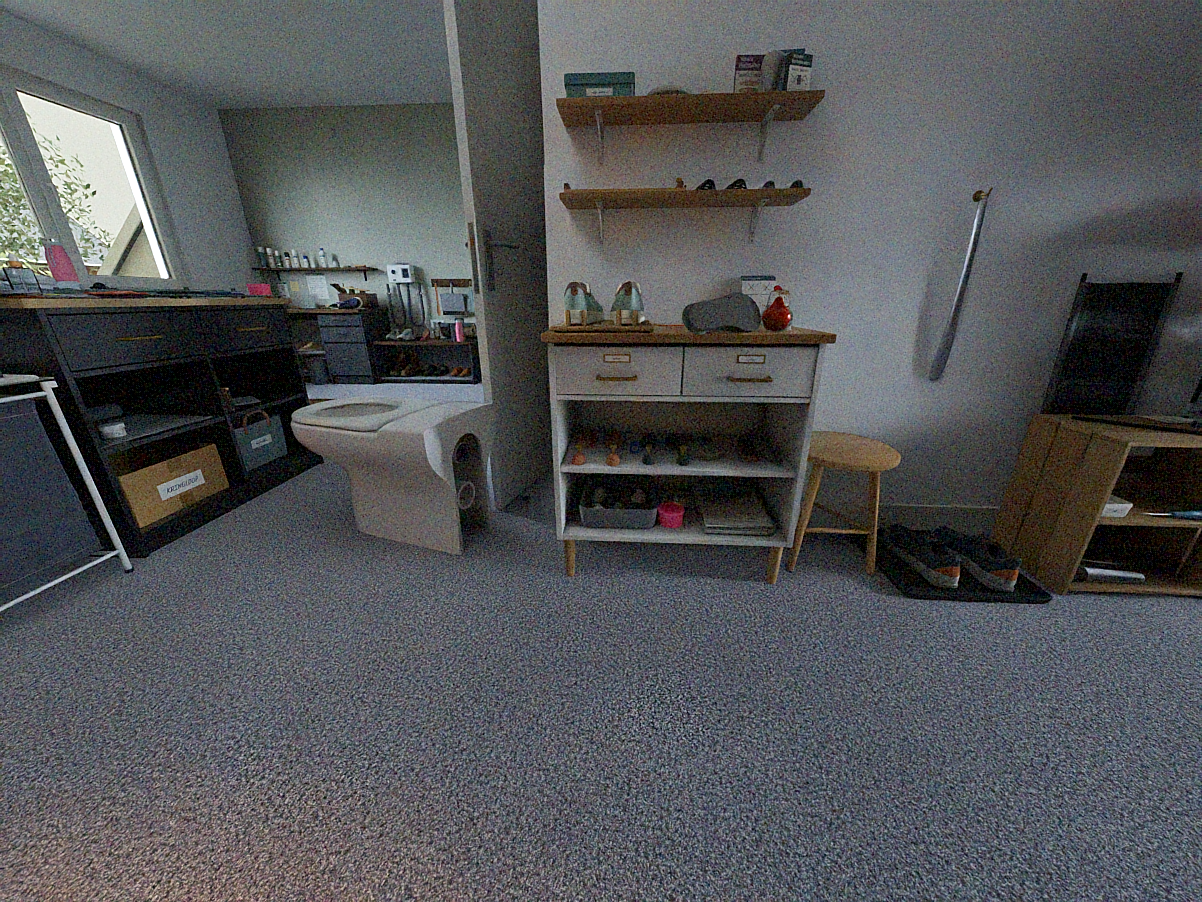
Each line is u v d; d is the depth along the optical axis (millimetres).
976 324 1334
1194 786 761
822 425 1474
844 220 1261
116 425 1411
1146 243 1233
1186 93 1116
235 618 1162
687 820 711
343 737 847
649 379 1087
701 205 1243
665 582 1303
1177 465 1294
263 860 663
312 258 4371
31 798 747
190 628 1128
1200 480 1242
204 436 1746
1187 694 936
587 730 859
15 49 2688
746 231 1287
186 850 676
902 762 799
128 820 715
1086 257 1254
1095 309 1294
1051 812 723
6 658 1037
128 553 1427
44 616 1173
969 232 1251
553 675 984
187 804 737
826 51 1132
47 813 725
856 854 668
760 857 664
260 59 3149
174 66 3246
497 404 1627
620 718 883
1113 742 836
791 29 1122
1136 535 1394
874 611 1182
